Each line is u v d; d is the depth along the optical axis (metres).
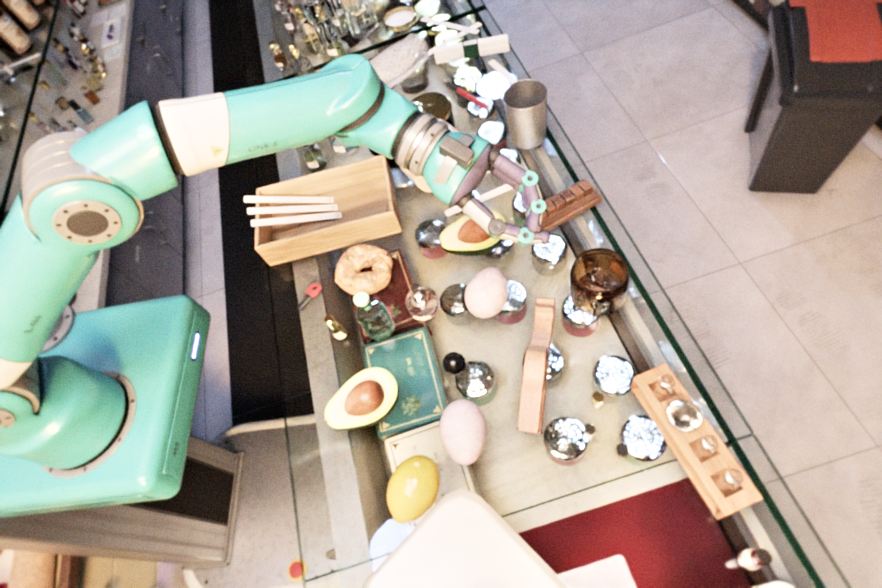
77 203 0.440
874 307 1.502
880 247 1.588
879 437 1.335
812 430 1.374
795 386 1.437
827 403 1.400
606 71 2.217
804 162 1.604
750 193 1.775
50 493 0.683
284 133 0.493
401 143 0.504
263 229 0.895
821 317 1.517
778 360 1.481
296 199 0.924
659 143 1.963
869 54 1.358
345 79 0.502
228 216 2.225
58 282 0.495
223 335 1.917
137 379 0.745
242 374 1.810
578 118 2.111
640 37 2.282
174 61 2.712
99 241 0.476
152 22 2.604
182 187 2.372
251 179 2.316
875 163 1.737
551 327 0.698
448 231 0.806
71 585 1.003
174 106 0.458
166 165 0.458
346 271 0.822
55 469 0.696
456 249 0.786
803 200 1.721
